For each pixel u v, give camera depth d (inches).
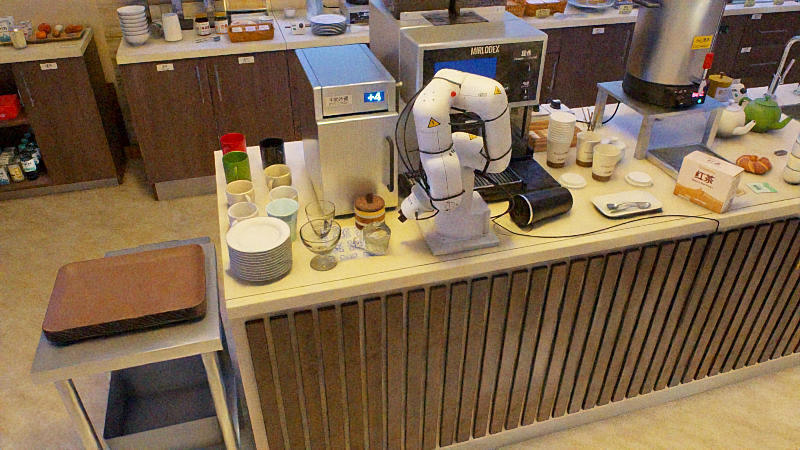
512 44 59.08
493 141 53.03
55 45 124.33
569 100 152.48
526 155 76.30
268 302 55.29
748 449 82.12
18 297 108.60
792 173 72.86
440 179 52.85
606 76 151.71
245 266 55.80
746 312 80.72
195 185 138.28
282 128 134.30
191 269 63.08
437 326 63.94
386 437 72.97
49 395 89.60
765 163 75.89
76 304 58.26
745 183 73.90
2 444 82.19
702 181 68.20
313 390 63.85
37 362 53.59
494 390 74.05
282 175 73.08
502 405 75.35
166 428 64.77
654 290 71.48
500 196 69.33
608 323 72.40
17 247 121.80
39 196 139.05
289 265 58.49
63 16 133.63
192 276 62.09
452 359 67.63
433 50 57.05
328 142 60.98
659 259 68.57
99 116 131.54
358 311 59.48
